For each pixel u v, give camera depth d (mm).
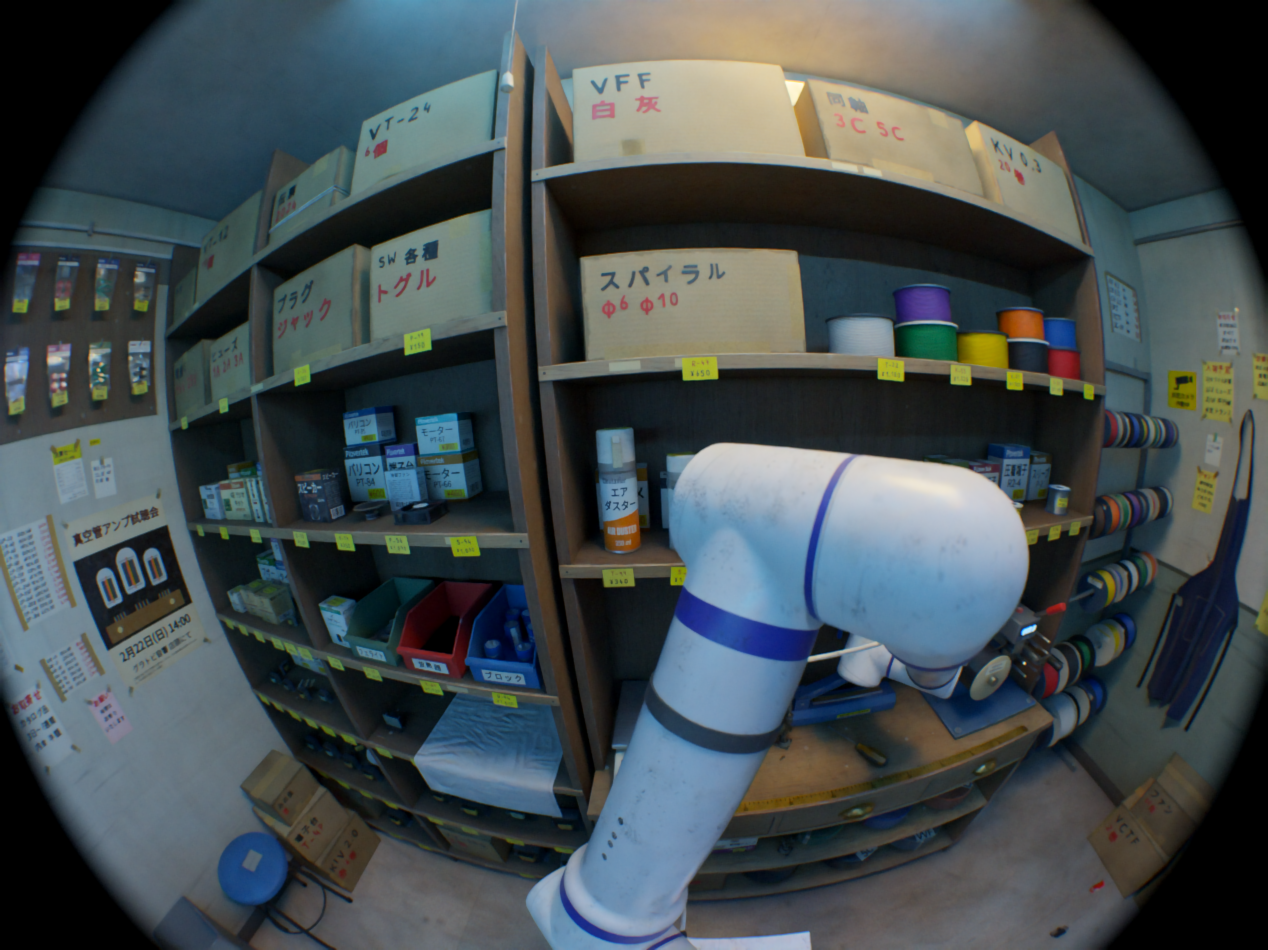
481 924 663
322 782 931
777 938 313
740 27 419
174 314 535
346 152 437
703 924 694
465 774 696
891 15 266
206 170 383
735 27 421
